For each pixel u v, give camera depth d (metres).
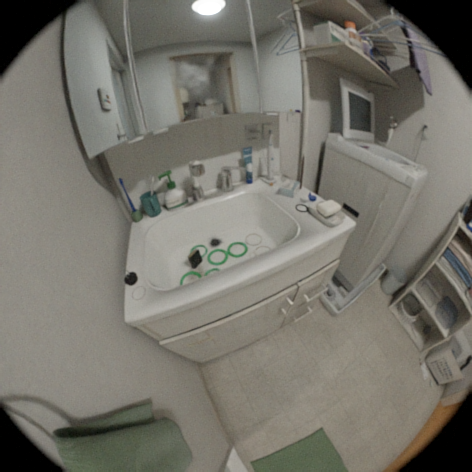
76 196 0.302
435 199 0.491
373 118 0.638
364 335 0.780
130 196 0.586
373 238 0.675
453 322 0.272
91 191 0.387
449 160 0.289
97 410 0.115
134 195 0.591
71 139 0.273
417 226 0.689
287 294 0.533
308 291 0.629
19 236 0.110
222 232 0.707
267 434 0.480
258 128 0.611
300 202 0.572
